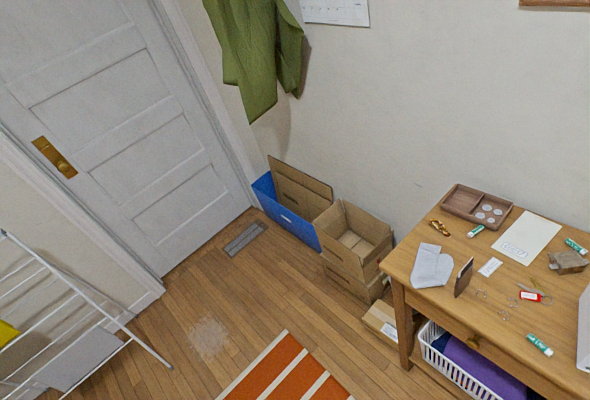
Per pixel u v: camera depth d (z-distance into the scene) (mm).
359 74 1092
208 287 2039
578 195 815
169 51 1648
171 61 1673
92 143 1596
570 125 729
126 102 1626
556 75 689
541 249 826
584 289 740
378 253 1477
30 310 1625
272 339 1705
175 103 1773
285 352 1637
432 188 1182
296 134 1660
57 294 1678
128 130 1675
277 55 1302
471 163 989
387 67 992
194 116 1871
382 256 1520
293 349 1637
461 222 941
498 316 748
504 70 757
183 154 1933
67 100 1469
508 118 821
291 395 1497
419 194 1256
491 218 919
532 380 757
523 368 753
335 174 1628
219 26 1144
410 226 1436
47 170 1489
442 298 808
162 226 2038
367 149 1315
